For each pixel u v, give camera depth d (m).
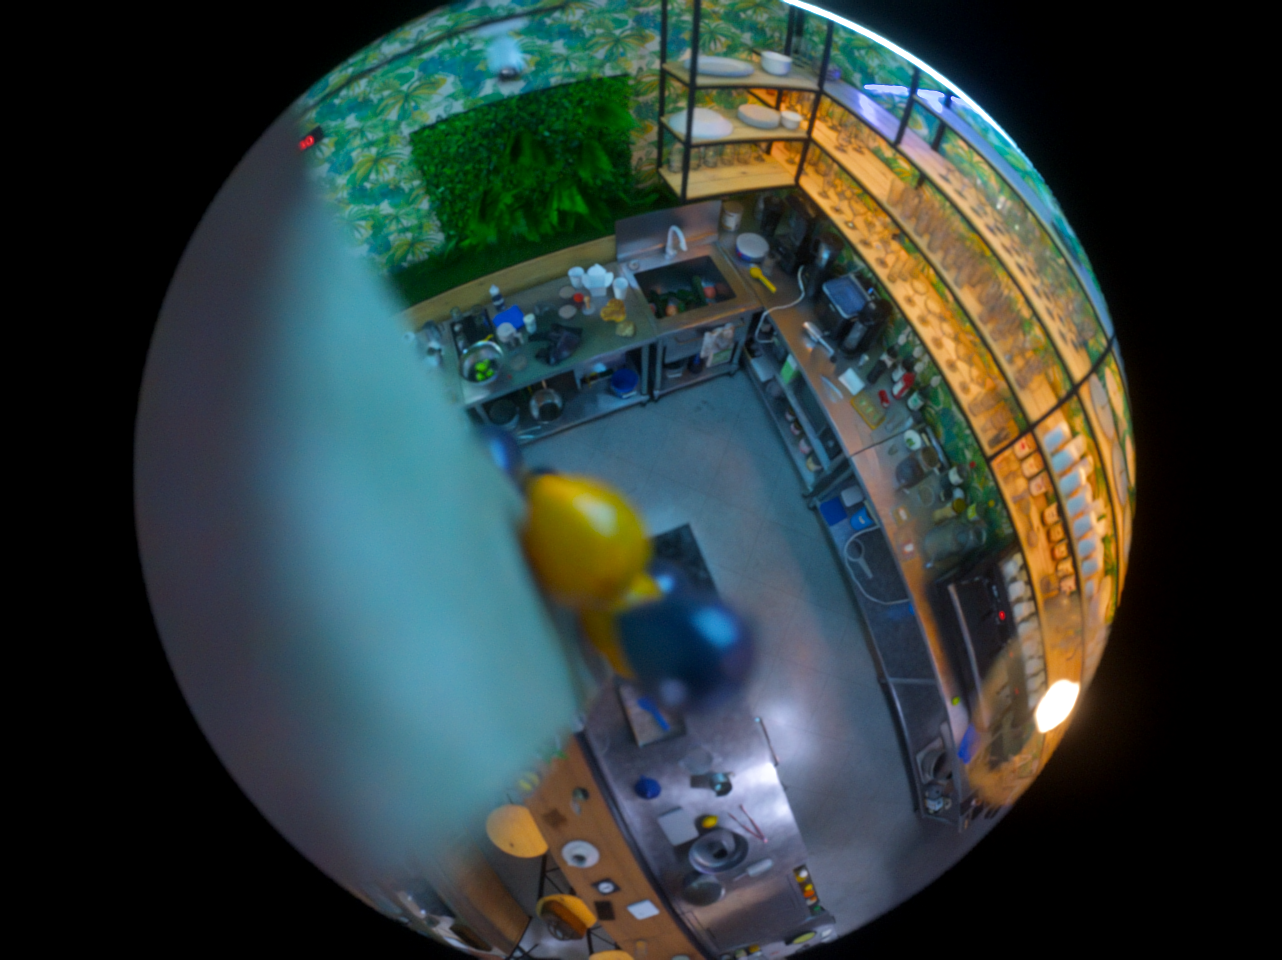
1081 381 0.956
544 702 0.483
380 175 1.834
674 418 3.369
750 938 1.396
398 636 0.222
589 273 2.631
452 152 1.902
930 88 1.064
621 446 3.302
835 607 2.926
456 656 0.295
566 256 2.622
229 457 0.120
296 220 0.200
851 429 2.412
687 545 1.857
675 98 2.066
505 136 1.947
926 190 1.644
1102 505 1.057
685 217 2.617
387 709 0.175
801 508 3.152
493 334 2.601
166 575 0.064
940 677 1.956
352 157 1.618
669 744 1.873
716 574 3.016
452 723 0.236
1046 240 1.016
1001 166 0.895
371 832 0.106
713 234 2.808
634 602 0.706
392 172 1.860
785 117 1.784
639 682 0.654
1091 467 1.111
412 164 1.851
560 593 0.741
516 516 0.851
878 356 2.573
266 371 0.159
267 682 0.101
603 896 1.389
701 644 0.621
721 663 0.612
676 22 1.490
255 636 0.106
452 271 2.515
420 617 0.263
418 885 0.105
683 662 0.615
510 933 1.661
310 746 0.106
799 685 2.764
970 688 1.822
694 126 1.760
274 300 0.172
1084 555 1.096
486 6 0.447
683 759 1.848
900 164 1.705
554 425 3.180
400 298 2.449
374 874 0.085
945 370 1.784
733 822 1.727
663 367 3.131
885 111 1.501
